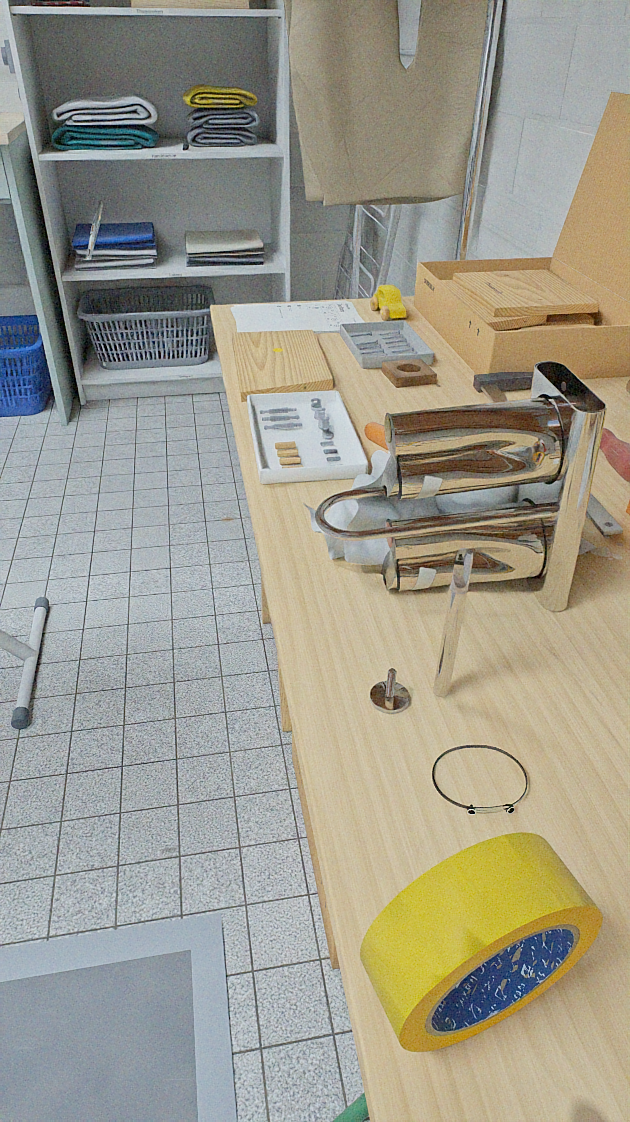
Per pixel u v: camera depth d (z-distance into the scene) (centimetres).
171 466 231.4
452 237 206.7
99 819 128.6
